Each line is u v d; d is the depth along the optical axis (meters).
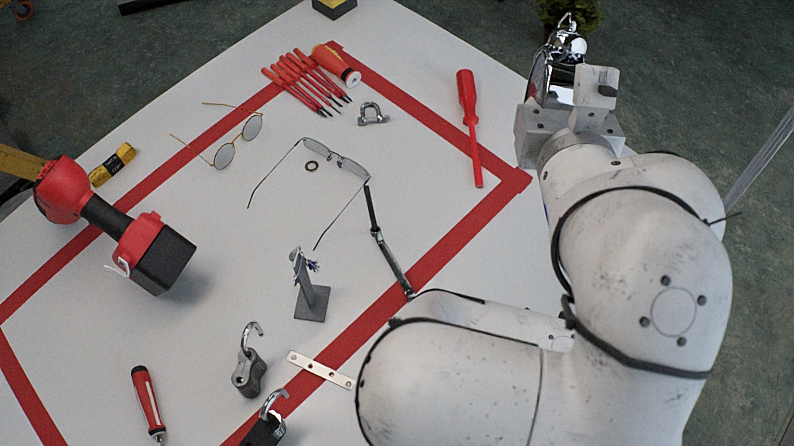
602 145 0.483
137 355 0.754
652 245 0.233
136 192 0.894
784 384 1.603
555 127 0.524
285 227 0.859
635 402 0.232
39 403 0.711
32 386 0.723
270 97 0.995
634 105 2.206
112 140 0.953
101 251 0.838
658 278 0.228
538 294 0.802
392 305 0.795
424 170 0.912
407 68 1.029
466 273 0.820
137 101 2.229
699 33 2.469
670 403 0.231
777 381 1.610
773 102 2.250
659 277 0.228
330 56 0.995
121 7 2.483
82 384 0.729
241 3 2.540
